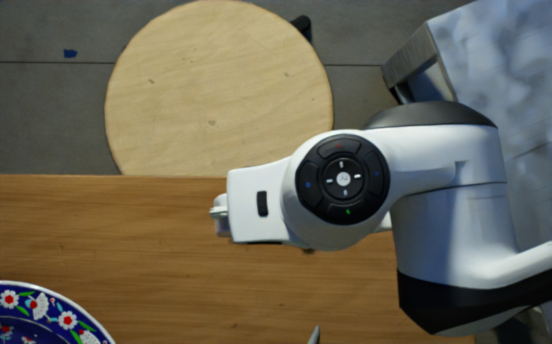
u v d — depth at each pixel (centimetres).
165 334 159.8
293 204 110.3
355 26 234.9
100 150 234.9
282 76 190.0
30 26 234.9
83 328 156.4
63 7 234.9
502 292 108.2
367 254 159.9
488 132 113.2
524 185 159.9
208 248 159.9
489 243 111.1
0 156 234.9
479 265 110.0
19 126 234.9
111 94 189.9
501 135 159.9
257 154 190.1
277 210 121.8
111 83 190.0
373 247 159.9
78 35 234.9
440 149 110.8
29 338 157.9
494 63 159.9
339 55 234.9
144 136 190.0
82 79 234.9
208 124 190.2
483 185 111.8
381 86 234.9
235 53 190.1
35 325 156.9
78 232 159.9
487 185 112.0
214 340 159.8
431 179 110.2
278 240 121.7
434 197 111.3
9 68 234.9
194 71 190.1
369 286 159.8
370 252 159.9
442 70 163.7
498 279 108.4
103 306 159.8
